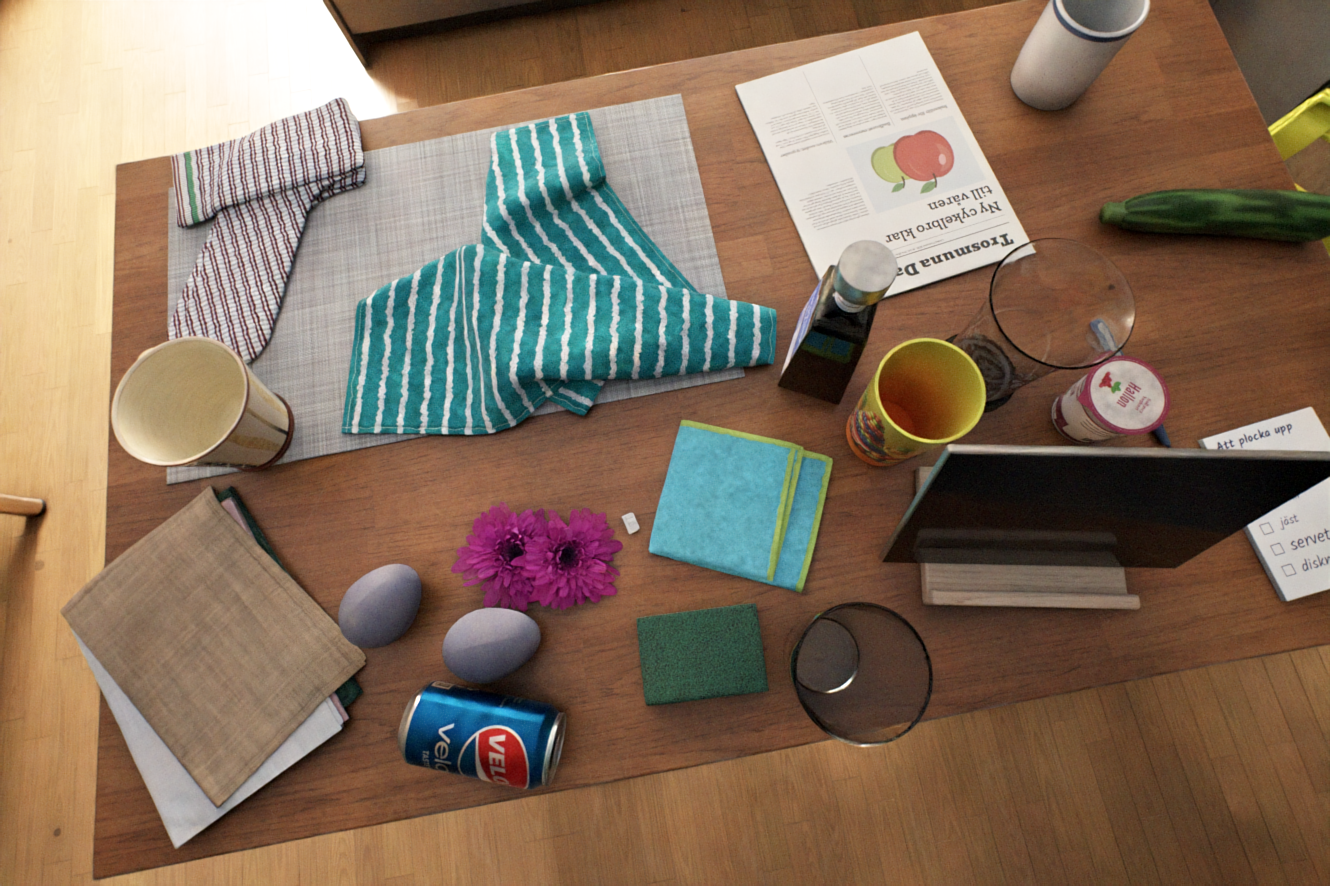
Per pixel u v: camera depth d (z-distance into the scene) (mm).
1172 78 669
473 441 600
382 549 579
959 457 404
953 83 676
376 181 668
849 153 654
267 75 1995
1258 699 1485
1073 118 661
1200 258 620
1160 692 1495
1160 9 689
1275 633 538
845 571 562
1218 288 612
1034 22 691
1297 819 1426
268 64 2004
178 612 554
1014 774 1464
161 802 519
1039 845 1429
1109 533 485
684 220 645
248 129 1949
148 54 2028
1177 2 691
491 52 1987
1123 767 1460
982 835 1437
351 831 1479
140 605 556
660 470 588
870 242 438
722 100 680
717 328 591
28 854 1491
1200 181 640
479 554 544
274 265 638
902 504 574
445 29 2005
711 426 589
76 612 558
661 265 629
